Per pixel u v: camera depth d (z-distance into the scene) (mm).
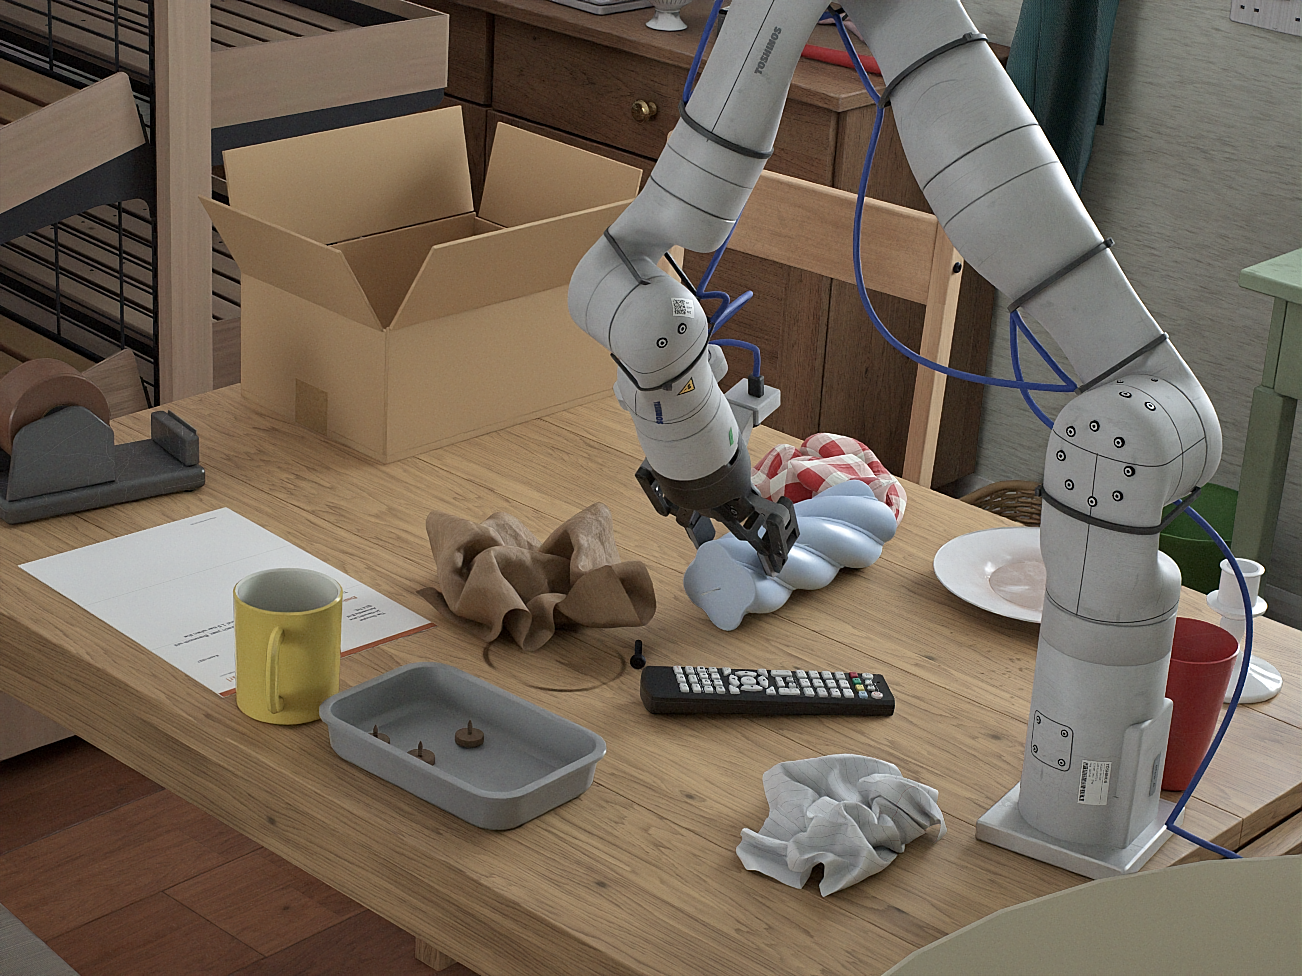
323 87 3435
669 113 3915
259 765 2007
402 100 3538
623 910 1840
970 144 1847
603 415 2676
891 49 1917
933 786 2023
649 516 2455
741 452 2118
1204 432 1837
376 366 2504
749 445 2626
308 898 3233
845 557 2308
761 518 2186
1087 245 1856
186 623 2200
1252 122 3765
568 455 2576
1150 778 1929
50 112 3165
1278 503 3373
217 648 2162
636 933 1814
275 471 2500
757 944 1810
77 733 2264
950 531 2462
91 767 3491
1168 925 694
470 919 1963
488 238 2450
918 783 1962
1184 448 1818
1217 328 3888
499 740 2044
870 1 1932
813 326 3827
